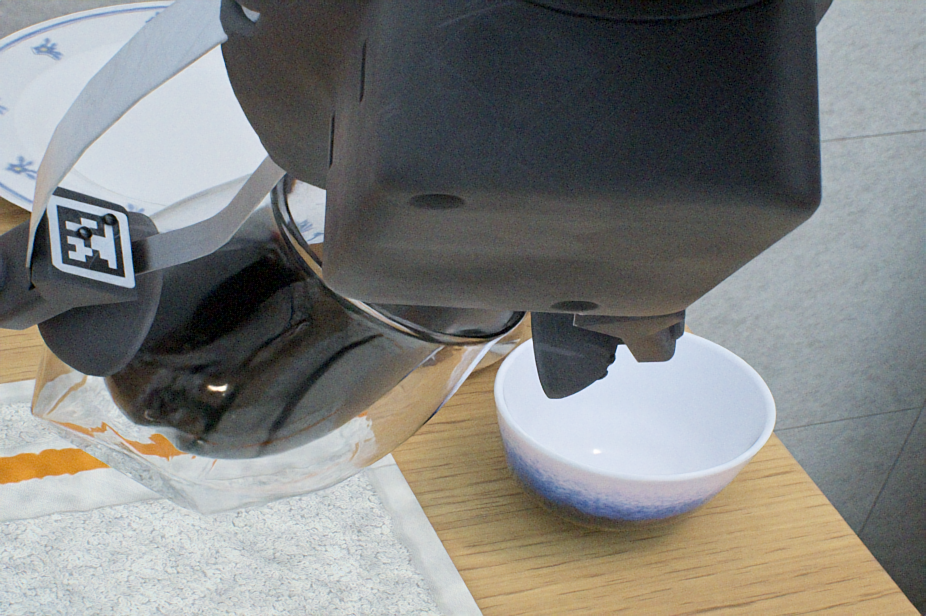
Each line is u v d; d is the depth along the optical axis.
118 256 0.361
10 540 0.614
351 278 0.224
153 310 0.378
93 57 0.823
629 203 0.193
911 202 1.181
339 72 0.228
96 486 0.637
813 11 0.203
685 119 0.193
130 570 0.609
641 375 0.663
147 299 0.377
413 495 0.649
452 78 0.190
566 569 0.635
